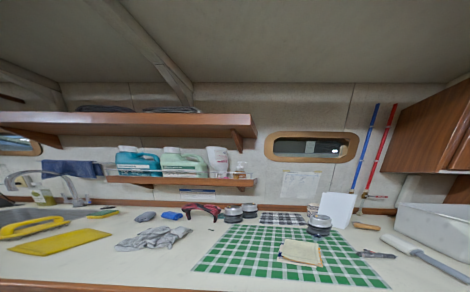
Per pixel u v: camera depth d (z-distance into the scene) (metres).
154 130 0.636
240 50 0.487
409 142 0.613
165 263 0.370
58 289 0.272
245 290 0.293
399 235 0.575
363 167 0.772
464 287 0.315
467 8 0.348
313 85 0.654
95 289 0.269
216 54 0.506
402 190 0.790
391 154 0.702
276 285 0.308
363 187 0.810
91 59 0.545
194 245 0.460
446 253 0.435
